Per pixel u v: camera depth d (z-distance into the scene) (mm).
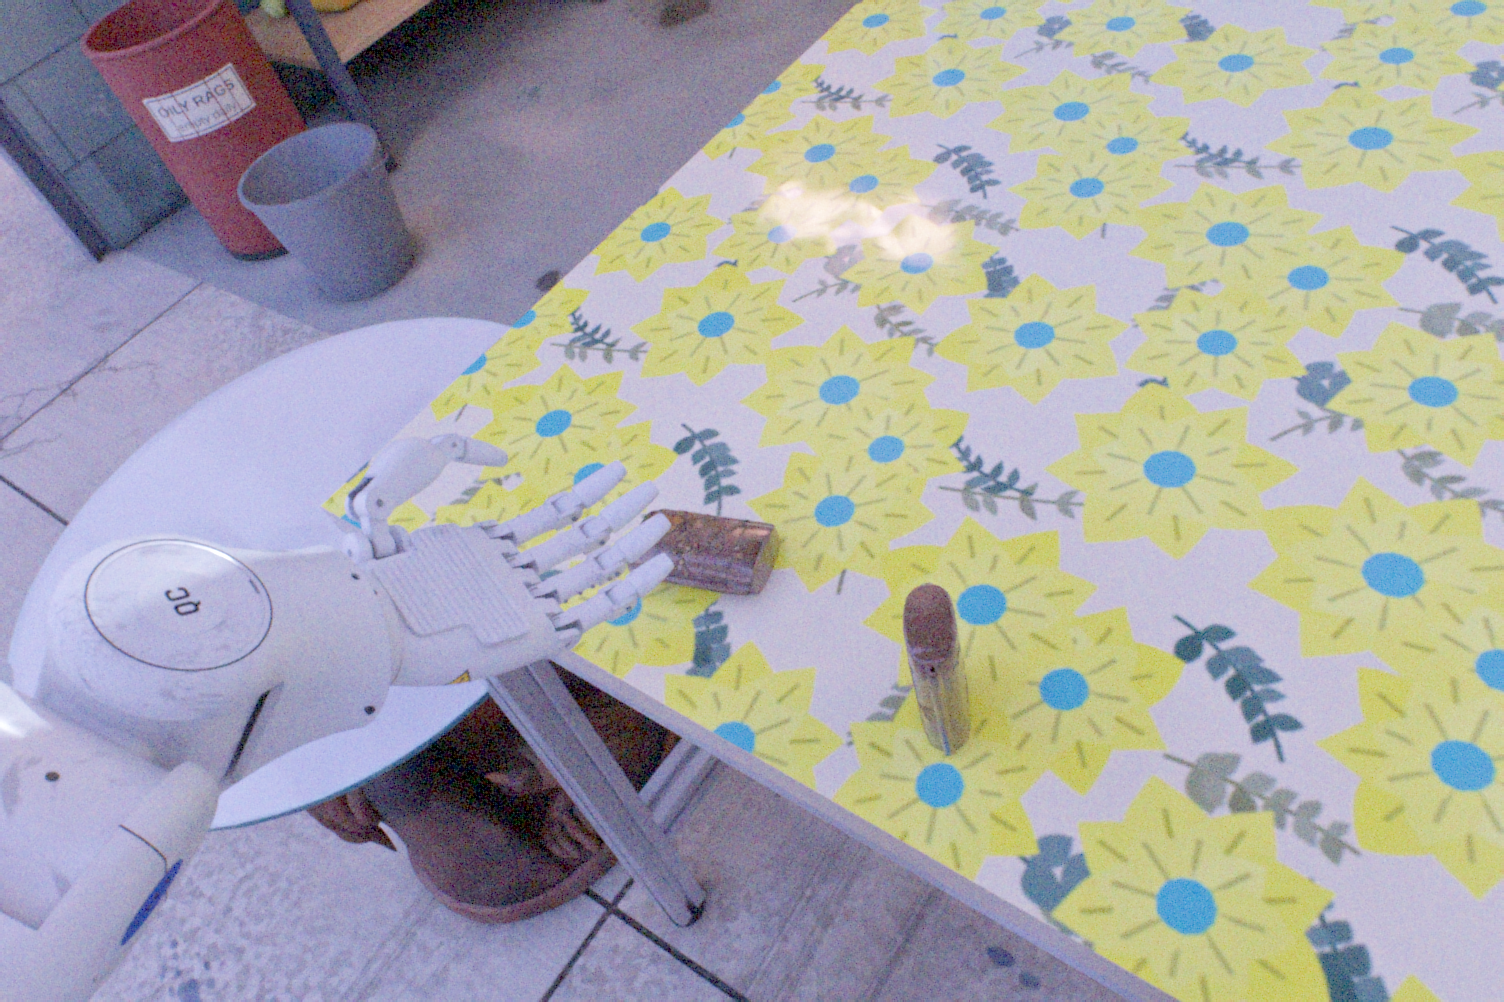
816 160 932
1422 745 505
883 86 985
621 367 814
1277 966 460
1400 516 585
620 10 3132
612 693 711
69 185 2746
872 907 1329
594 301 874
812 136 958
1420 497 589
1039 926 501
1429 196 736
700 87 2736
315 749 1009
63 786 332
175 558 394
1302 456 624
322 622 418
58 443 2368
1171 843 503
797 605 637
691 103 2694
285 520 1225
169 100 2362
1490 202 719
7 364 2634
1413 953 452
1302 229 743
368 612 438
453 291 2399
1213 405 663
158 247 2842
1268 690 539
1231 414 655
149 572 385
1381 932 460
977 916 1294
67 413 2436
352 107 2673
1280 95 844
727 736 592
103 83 2724
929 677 495
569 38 3090
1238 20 924
